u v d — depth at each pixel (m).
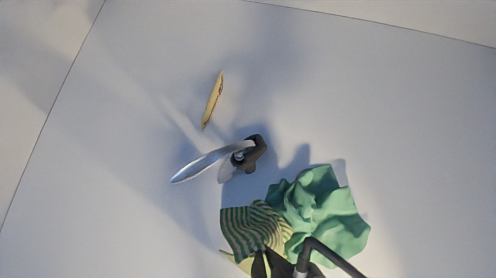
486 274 0.596
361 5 0.812
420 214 0.650
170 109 0.752
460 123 0.734
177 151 0.710
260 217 0.599
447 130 0.727
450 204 0.657
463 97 0.763
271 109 0.751
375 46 0.825
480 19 0.747
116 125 0.737
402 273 0.604
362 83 0.779
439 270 0.604
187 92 0.770
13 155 0.651
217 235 0.638
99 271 0.609
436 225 0.640
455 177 0.681
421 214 0.650
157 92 0.771
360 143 0.715
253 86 0.776
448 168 0.690
